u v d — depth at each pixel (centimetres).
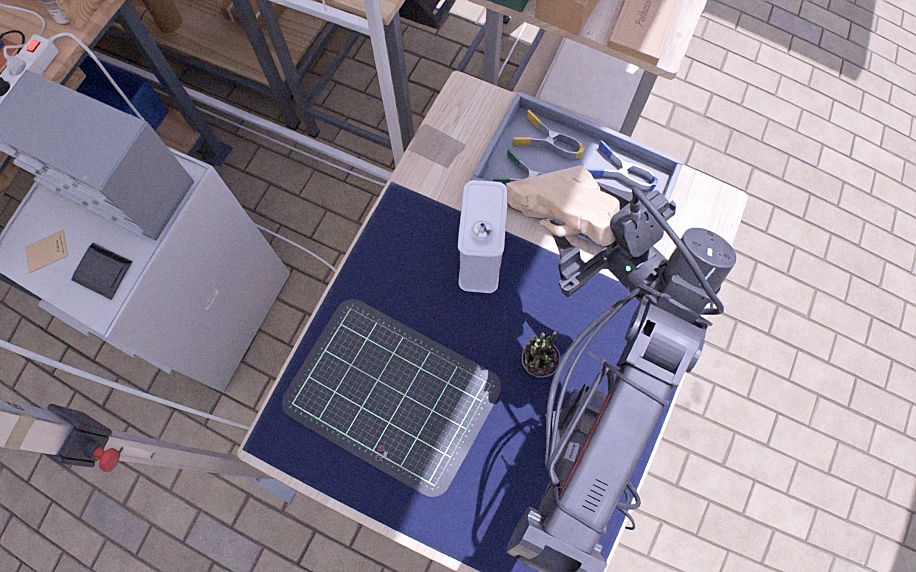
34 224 120.3
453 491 100.6
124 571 159.6
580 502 62.6
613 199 75.5
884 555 161.1
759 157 197.9
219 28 191.0
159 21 185.4
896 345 179.4
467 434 103.0
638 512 166.3
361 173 195.0
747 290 185.0
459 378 105.7
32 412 64.1
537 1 117.5
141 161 104.9
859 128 202.2
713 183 117.1
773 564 161.1
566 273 76.1
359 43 209.9
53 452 68.0
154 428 171.6
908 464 168.6
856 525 164.2
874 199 194.1
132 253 118.4
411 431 103.0
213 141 189.2
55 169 101.1
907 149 200.2
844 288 184.8
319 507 166.0
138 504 165.1
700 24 213.8
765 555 162.3
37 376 175.4
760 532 163.8
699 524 165.1
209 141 187.2
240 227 144.4
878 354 179.1
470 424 103.4
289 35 189.9
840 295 184.1
